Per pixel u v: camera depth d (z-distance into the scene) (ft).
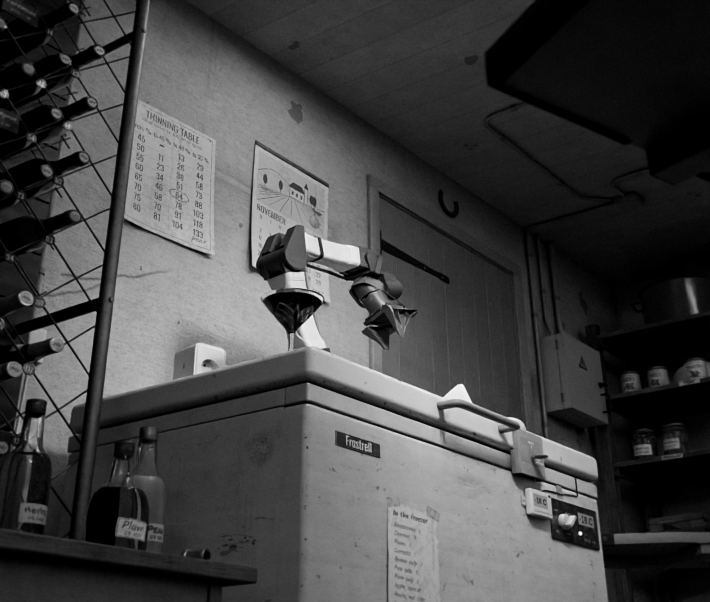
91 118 8.104
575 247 14.545
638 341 14.124
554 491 7.452
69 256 7.506
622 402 13.700
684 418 14.445
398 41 10.138
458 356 11.515
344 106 11.200
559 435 12.910
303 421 5.495
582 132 11.719
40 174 5.978
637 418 14.151
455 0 9.566
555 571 7.110
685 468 13.242
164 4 9.271
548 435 12.521
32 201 7.171
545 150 12.083
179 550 5.654
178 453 5.953
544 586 6.929
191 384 6.092
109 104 8.312
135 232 8.115
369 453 5.816
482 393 11.692
